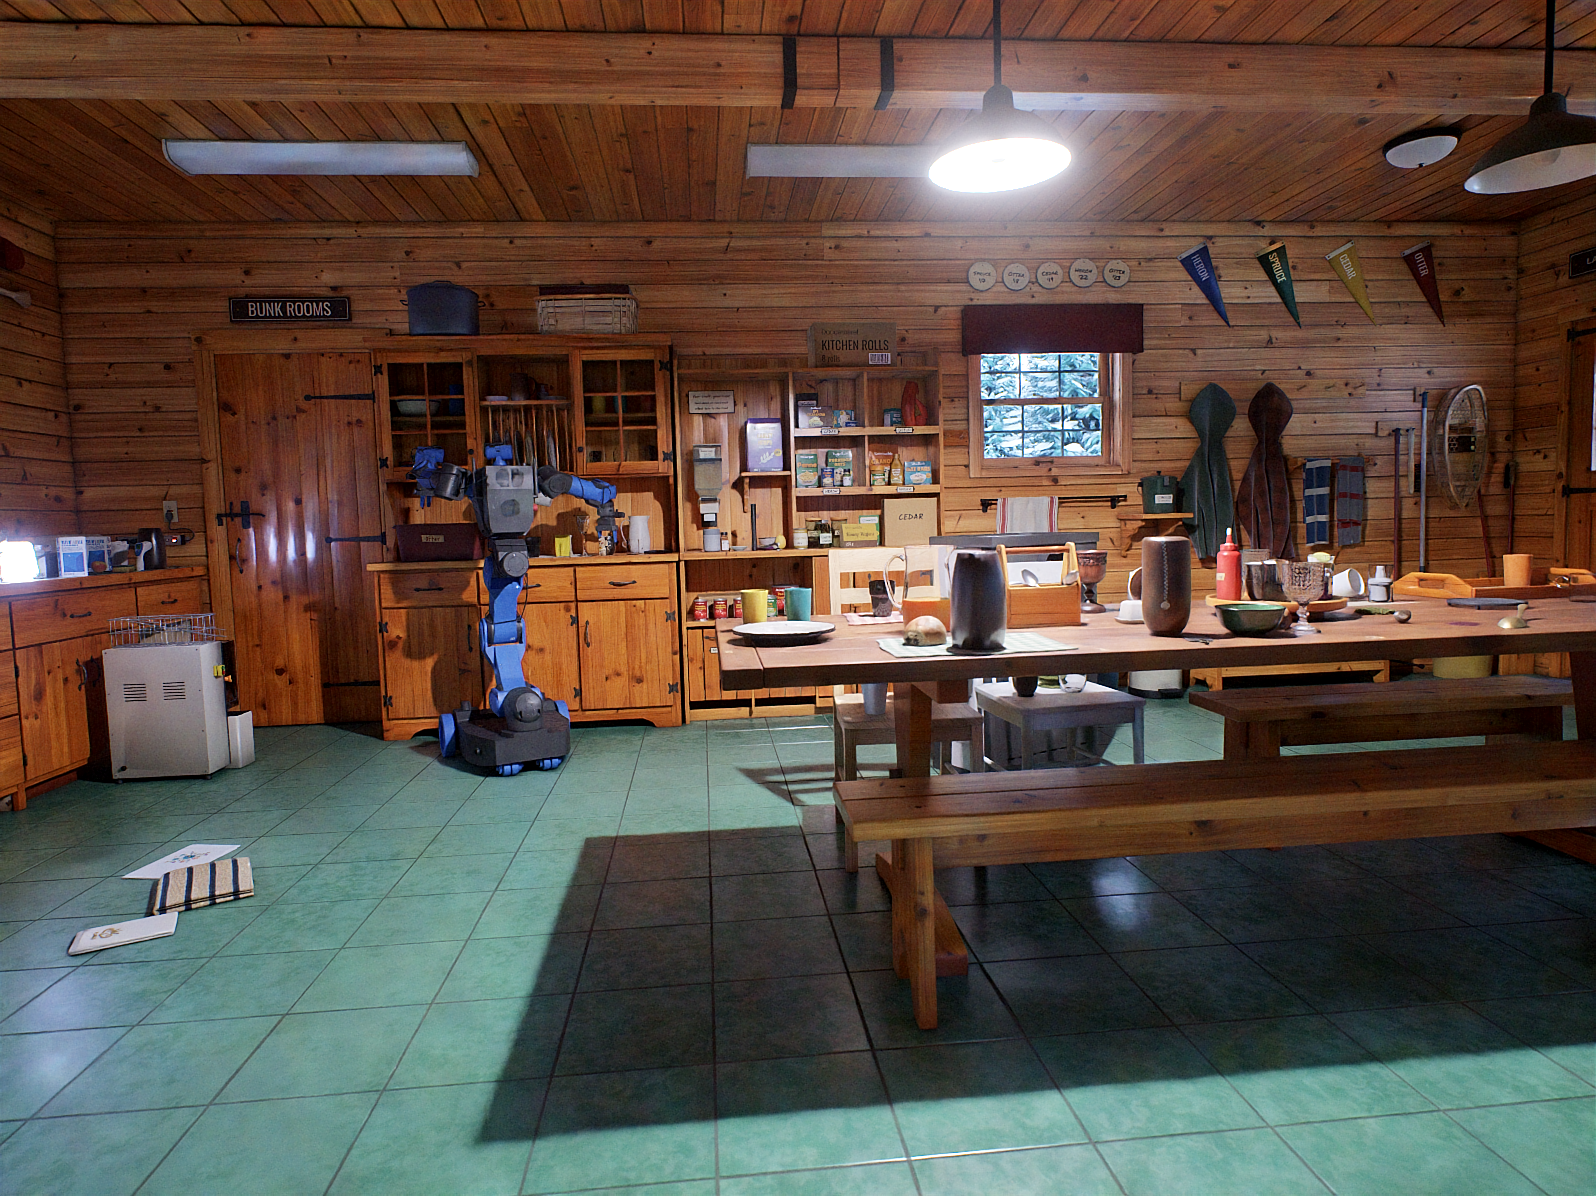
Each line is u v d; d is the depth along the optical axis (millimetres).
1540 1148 1481
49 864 2985
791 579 5225
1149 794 1939
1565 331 5203
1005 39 3202
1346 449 5495
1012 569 3267
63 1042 1922
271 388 4893
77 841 3205
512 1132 1594
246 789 3799
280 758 4308
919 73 3176
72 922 2525
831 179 4475
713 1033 1887
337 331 4901
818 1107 1637
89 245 4781
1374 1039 1795
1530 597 2674
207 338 4843
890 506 4824
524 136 3879
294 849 3059
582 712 4687
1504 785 1944
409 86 3044
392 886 2715
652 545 5140
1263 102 3354
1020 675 1901
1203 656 1935
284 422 4911
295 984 2141
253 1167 1525
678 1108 1646
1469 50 3352
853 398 5186
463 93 3104
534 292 5002
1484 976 2020
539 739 3897
